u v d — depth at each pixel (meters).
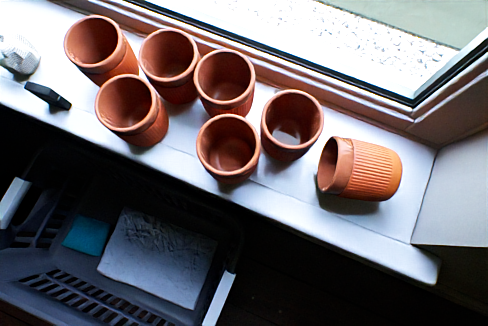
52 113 0.499
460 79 0.344
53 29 0.532
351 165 0.391
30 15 0.539
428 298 0.954
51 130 1.077
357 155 0.394
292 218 0.458
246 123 0.397
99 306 0.849
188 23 0.474
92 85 0.509
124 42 0.435
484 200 0.337
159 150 0.483
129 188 1.029
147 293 0.960
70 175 0.945
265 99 0.500
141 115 0.489
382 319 0.943
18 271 0.855
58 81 0.511
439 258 0.446
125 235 0.981
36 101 0.504
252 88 0.410
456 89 0.360
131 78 0.415
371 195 0.408
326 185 0.446
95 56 0.492
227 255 0.907
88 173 1.013
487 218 0.322
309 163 0.476
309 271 0.975
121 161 1.060
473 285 0.598
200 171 0.475
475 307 0.828
